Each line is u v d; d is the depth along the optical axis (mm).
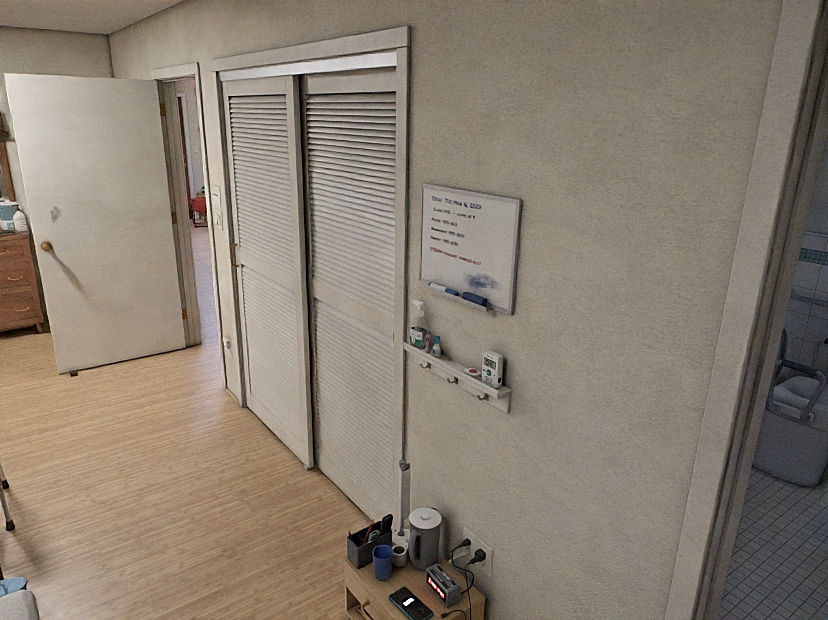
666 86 1224
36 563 2505
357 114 2299
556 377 1609
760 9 1062
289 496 2970
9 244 4701
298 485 3059
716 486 1271
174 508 2866
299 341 2994
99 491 2983
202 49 3349
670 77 1214
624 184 1342
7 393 3983
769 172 1082
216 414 3757
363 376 2624
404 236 2047
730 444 1245
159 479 3088
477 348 1856
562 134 1456
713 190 1183
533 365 1671
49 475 3105
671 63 1208
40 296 5340
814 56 1008
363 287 2506
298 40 2440
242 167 3227
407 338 2165
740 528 2796
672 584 1404
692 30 1163
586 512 1605
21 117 3746
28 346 4769
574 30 1378
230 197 3433
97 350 4378
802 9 998
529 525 1801
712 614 1411
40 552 2567
